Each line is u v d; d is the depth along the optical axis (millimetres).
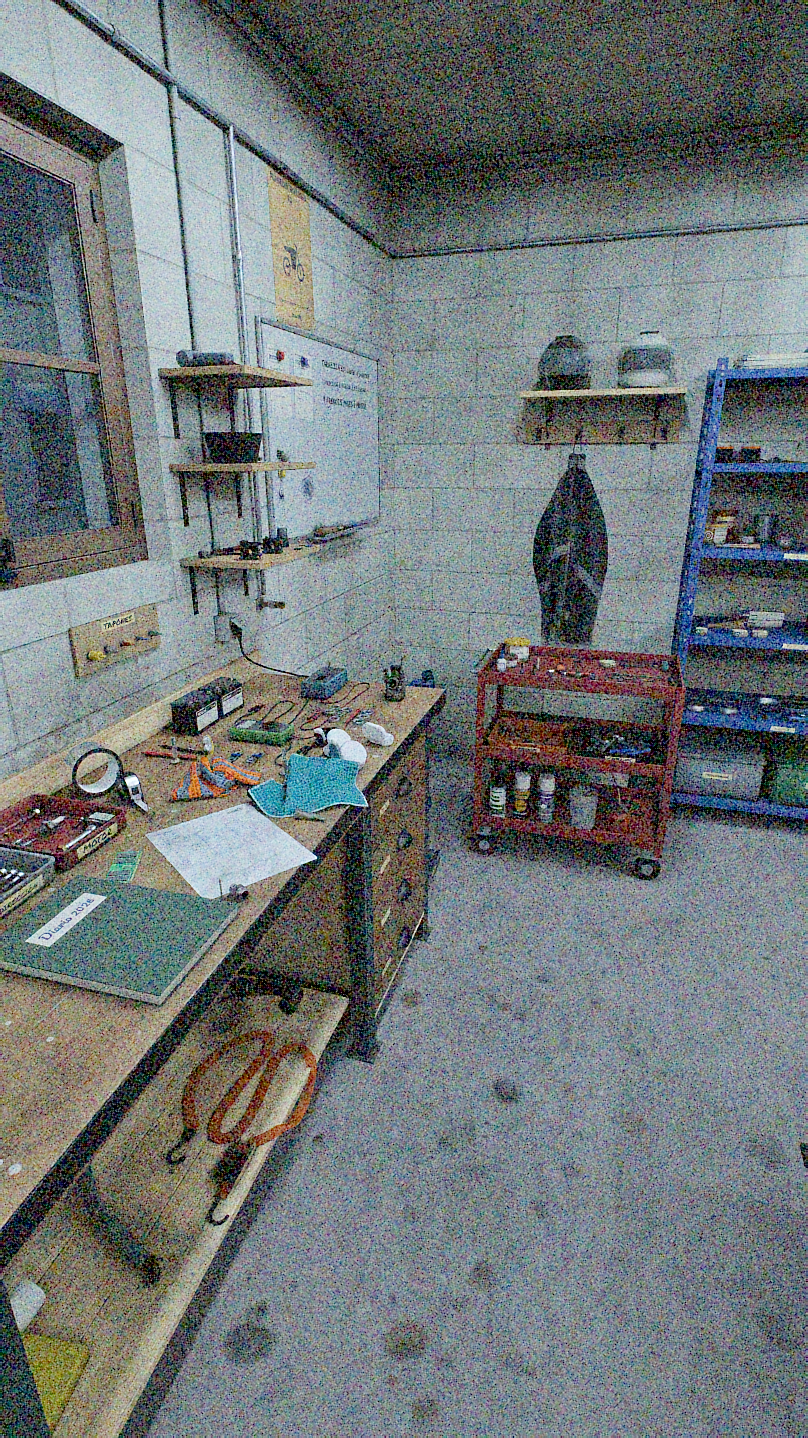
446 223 3098
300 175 2340
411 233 3151
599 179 2886
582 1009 2156
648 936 2479
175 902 1138
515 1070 1945
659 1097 1862
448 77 2329
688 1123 1789
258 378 1826
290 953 2005
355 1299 1421
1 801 1416
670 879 2808
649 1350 1338
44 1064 864
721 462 2799
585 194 2917
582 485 3223
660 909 2624
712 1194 1618
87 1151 788
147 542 1902
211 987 1013
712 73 2311
